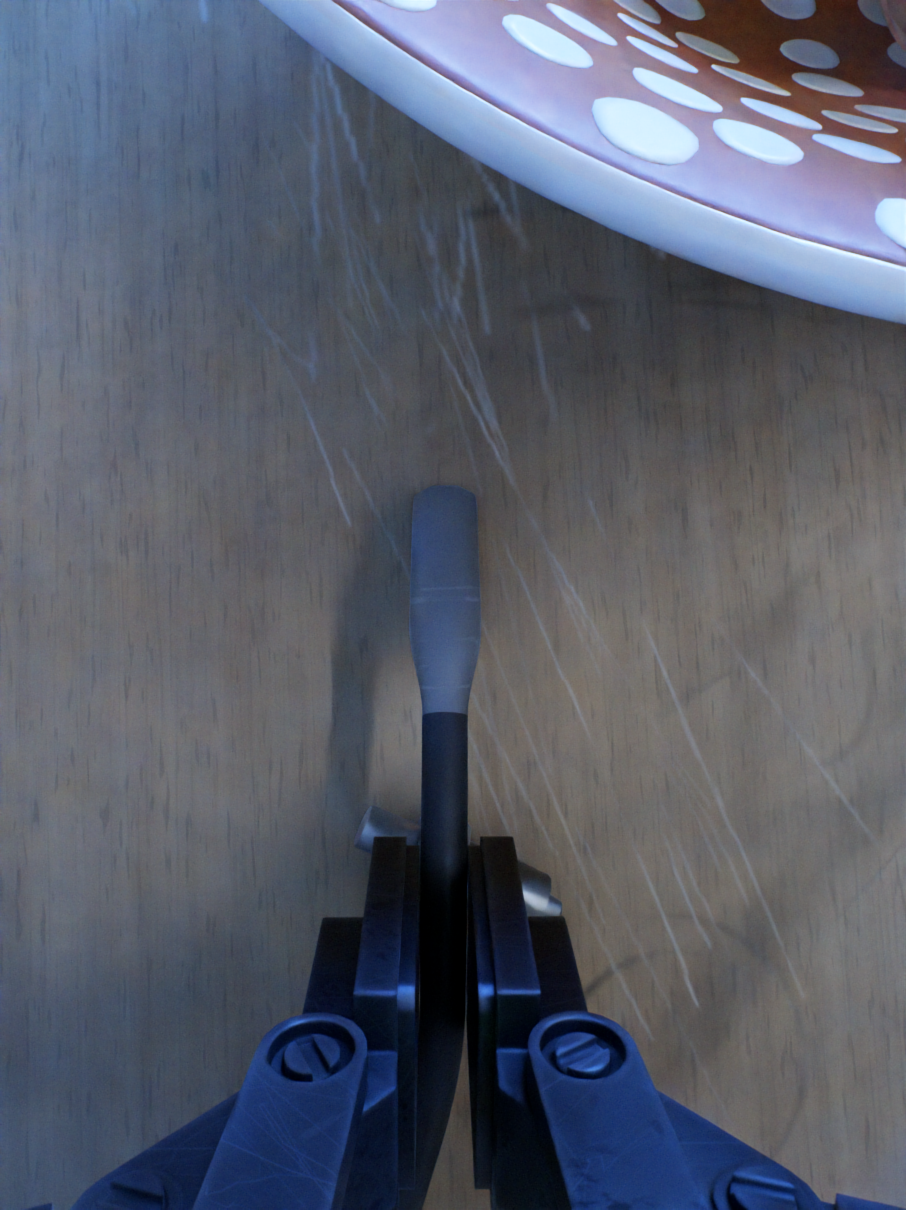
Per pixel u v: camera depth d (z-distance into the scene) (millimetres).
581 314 178
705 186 83
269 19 182
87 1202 85
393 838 139
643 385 178
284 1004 166
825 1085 168
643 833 170
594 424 177
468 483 175
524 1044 106
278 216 179
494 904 121
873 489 177
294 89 181
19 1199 163
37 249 177
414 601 145
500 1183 103
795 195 85
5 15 181
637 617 174
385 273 178
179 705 170
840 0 156
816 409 178
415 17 85
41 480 173
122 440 174
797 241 82
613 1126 88
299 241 178
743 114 99
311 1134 87
